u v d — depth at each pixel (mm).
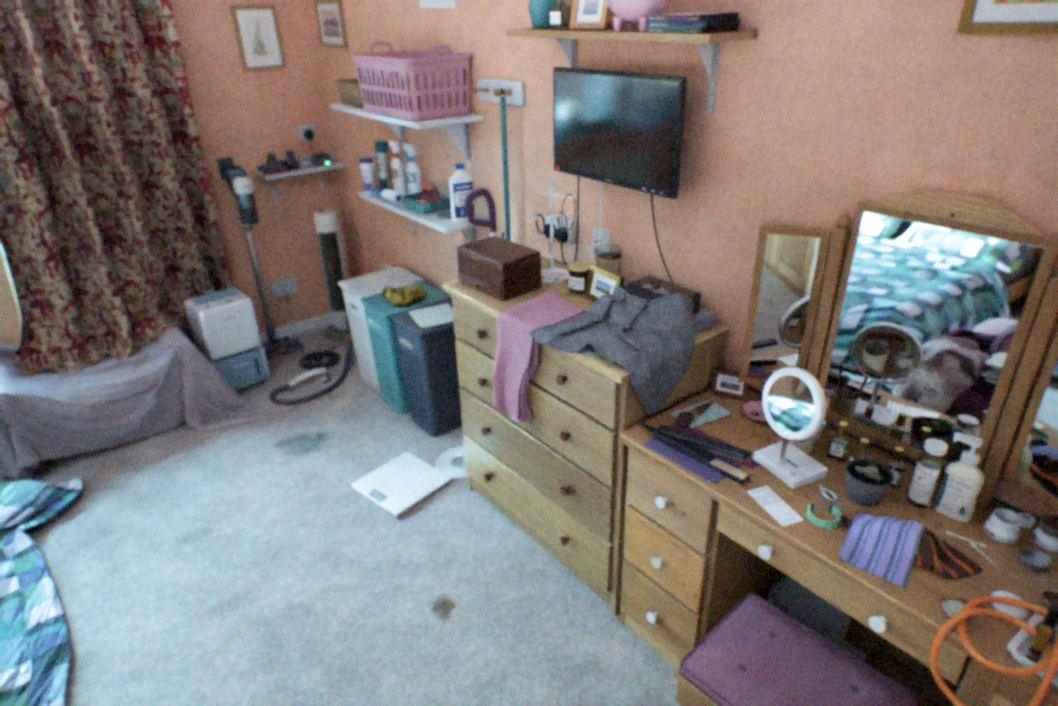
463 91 2742
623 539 2099
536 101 2442
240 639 2193
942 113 1449
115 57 3108
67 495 2776
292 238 3996
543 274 2449
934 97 1452
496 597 2318
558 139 2244
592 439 1997
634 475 1892
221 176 3633
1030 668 1173
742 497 1623
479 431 2554
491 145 2734
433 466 2977
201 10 3328
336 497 2806
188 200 3446
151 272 3314
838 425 1875
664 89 1850
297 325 4189
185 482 2920
